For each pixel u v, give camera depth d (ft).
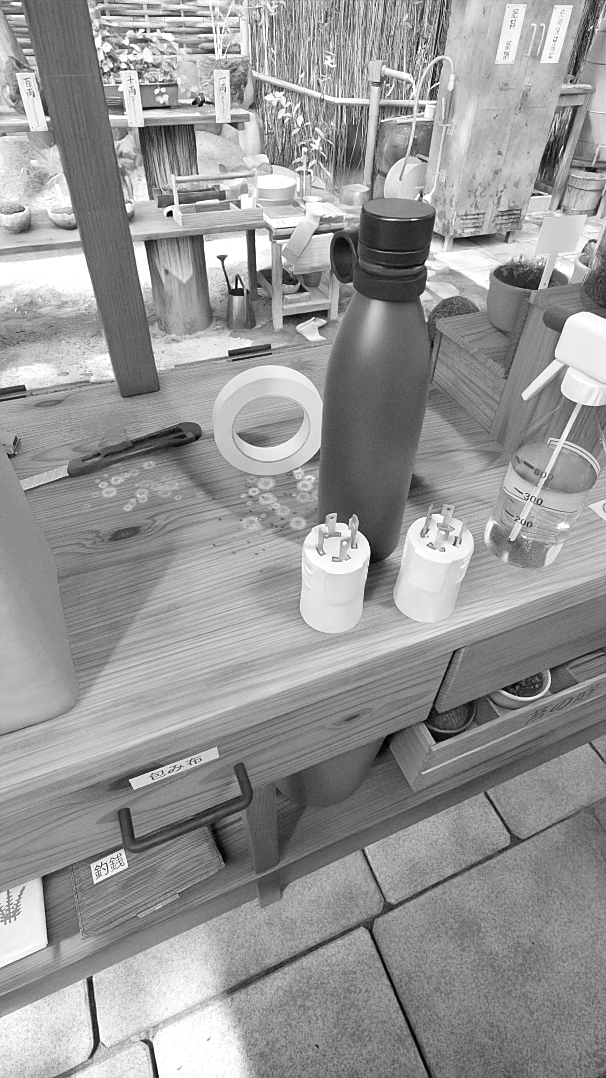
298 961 3.168
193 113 10.412
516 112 10.317
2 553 0.961
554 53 9.876
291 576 1.608
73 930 2.579
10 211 6.937
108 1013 2.991
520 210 11.771
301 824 2.926
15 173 12.250
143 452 1.998
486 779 3.621
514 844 3.685
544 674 3.294
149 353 2.184
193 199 7.790
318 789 2.718
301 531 1.742
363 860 3.542
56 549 1.664
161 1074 2.828
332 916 3.324
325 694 1.453
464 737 2.704
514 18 9.257
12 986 2.432
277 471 1.928
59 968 2.481
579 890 3.447
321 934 3.260
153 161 11.014
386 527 1.542
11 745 1.236
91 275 1.926
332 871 3.494
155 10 12.661
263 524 1.759
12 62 9.566
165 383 2.369
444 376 2.303
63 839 1.456
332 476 1.448
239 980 3.107
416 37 13.195
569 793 3.866
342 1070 2.852
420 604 1.452
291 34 13.397
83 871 2.662
